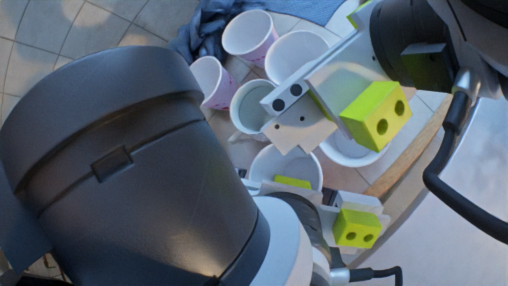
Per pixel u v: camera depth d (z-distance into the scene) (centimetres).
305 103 11.3
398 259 23.5
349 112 9.0
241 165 36.4
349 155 27.3
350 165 19.9
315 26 32.4
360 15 8.4
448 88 5.0
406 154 23.7
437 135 73.6
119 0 32.4
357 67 9.1
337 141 28.4
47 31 23.8
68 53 32.2
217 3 34.4
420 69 5.9
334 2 30.8
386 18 7.2
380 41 8.1
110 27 36.2
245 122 30.9
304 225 10.1
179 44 38.3
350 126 9.3
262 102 12.2
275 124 11.4
